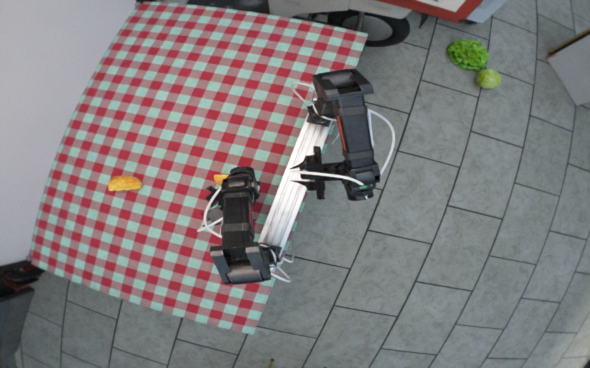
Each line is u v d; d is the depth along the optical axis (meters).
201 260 1.009
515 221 1.847
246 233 0.588
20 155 0.851
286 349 1.780
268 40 1.062
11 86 0.708
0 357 1.480
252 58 1.056
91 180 1.023
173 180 1.026
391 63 1.906
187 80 1.049
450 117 1.887
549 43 1.942
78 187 1.020
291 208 0.990
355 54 1.061
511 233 1.841
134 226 1.014
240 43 1.060
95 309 1.780
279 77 1.052
